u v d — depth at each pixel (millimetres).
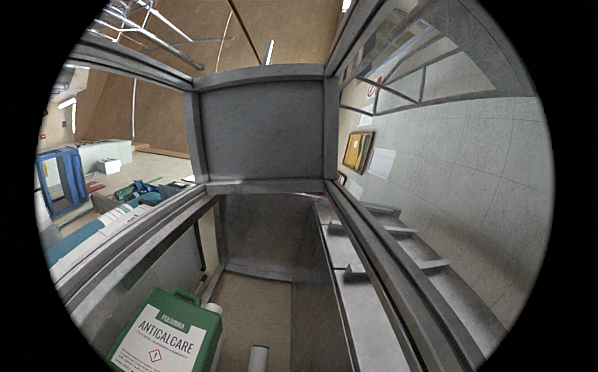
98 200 632
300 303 451
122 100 3231
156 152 2872
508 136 175
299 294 499
